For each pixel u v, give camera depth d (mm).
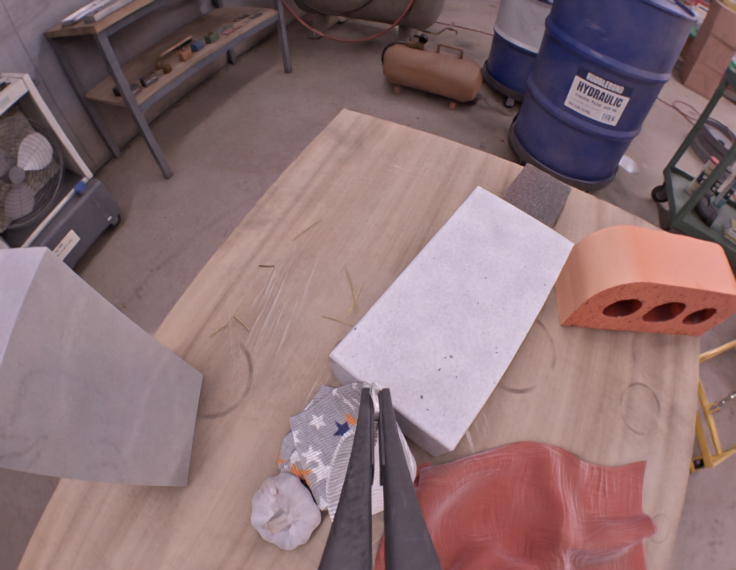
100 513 255
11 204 1027
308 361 342
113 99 1385
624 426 295
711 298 267
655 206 1603
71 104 1442
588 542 224
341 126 528
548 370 331
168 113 2051
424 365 260
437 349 266
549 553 226
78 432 158
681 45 872
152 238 1512
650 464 272
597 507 257
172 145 1866
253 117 1964
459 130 1868
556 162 1468
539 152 1506
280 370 337
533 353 341
